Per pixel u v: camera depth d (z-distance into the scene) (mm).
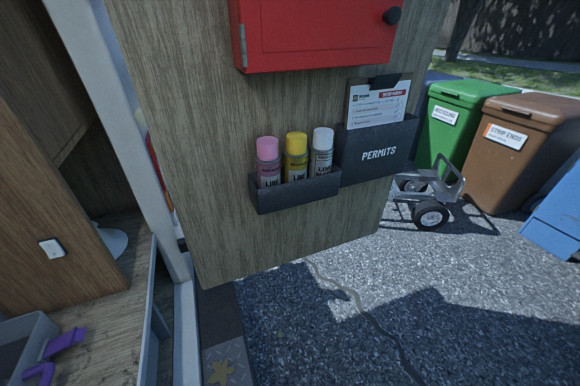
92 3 479
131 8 433
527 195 2001
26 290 521
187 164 625
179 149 597
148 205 726
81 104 571
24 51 419
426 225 1900
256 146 671
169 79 510
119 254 704
